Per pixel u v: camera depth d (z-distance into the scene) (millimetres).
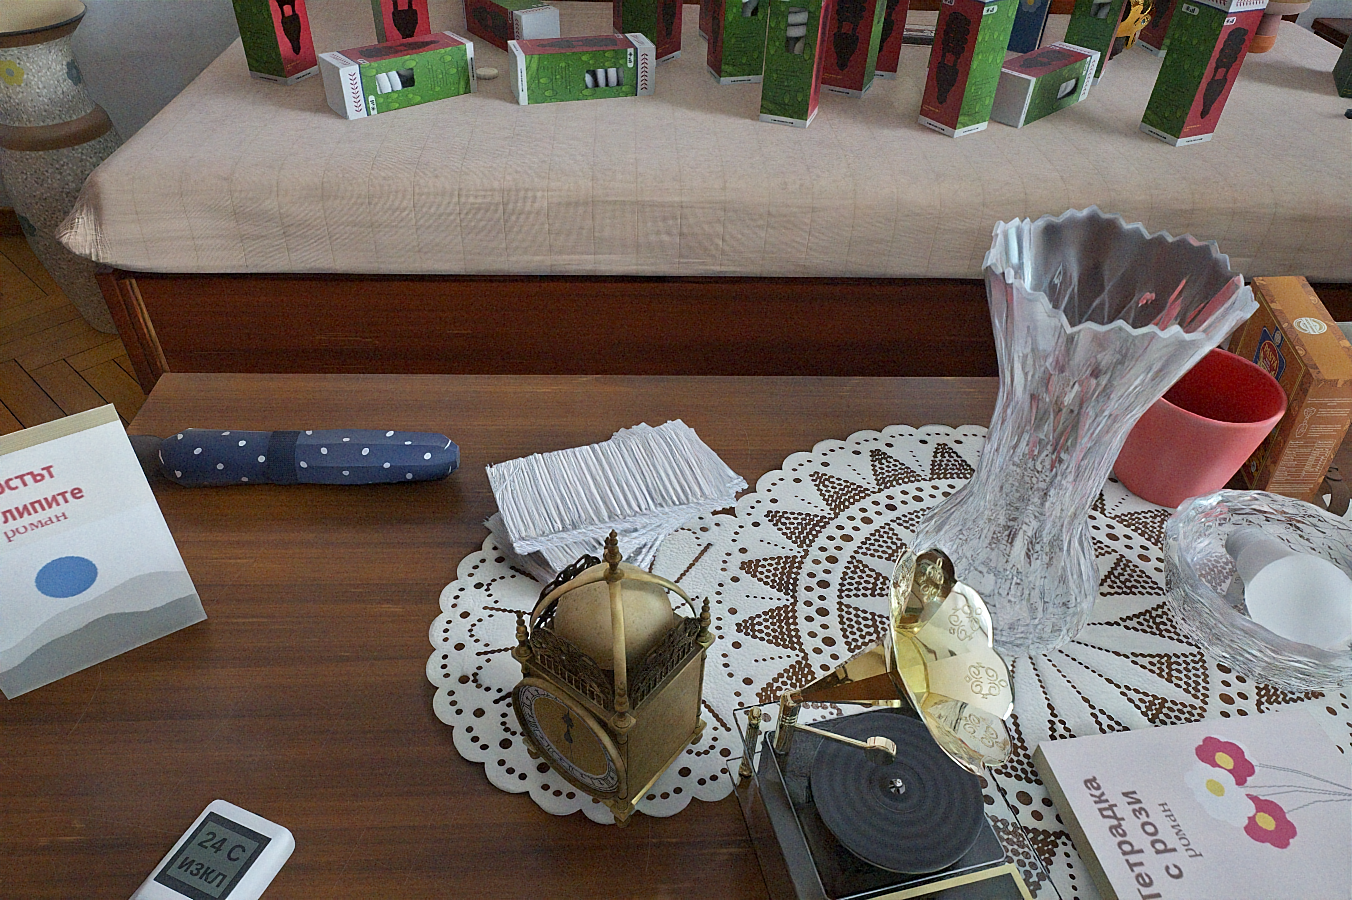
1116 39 1463
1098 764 528
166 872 462
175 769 526
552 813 513
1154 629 627
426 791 522
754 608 629
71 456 498
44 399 1553
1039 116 1279
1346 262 1179
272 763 531
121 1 1709
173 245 1089
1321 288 1234
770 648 604
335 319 1198
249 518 681
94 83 1801
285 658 587
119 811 506
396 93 1215
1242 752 538
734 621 620
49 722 547
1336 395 647
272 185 1067
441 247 1113
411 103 1235
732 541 680
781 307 1214
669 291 1192
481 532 678
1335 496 701
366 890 479
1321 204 1134
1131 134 1252
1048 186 1123
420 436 698
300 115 1200
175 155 1090
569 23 1550
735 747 547
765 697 578
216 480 685
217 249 1100
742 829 511
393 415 780
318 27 1486
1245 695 591
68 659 566
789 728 456
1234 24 1130
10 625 531
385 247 1109
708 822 513
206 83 1277
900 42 1354
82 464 504
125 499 530
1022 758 548
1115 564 676
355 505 695
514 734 551
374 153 1114
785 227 1116
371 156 1107
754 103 1293
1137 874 480
